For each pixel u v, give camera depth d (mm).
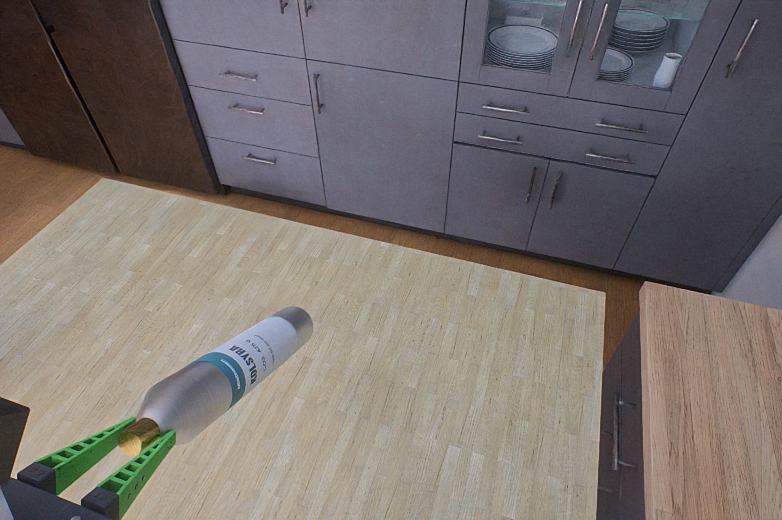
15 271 1098
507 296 1045
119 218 1217
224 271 1096
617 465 927
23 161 2894
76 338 976
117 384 907
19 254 1134
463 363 935
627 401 1075
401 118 1951
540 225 2115
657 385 905
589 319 1004
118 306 1030
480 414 865
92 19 2010
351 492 778
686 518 752
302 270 1097
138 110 2299
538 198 2020
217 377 469
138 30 1979
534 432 843
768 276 1743
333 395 891
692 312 1017
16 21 2140
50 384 908
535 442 831
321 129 2112
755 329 988
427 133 1963
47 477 339
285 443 831
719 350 955
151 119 2315
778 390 897
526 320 1003
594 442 831
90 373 923
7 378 917
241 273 1092
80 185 2739
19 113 2582
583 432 843
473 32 1632
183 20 1940
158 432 402
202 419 433
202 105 2223
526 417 861
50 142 2676
